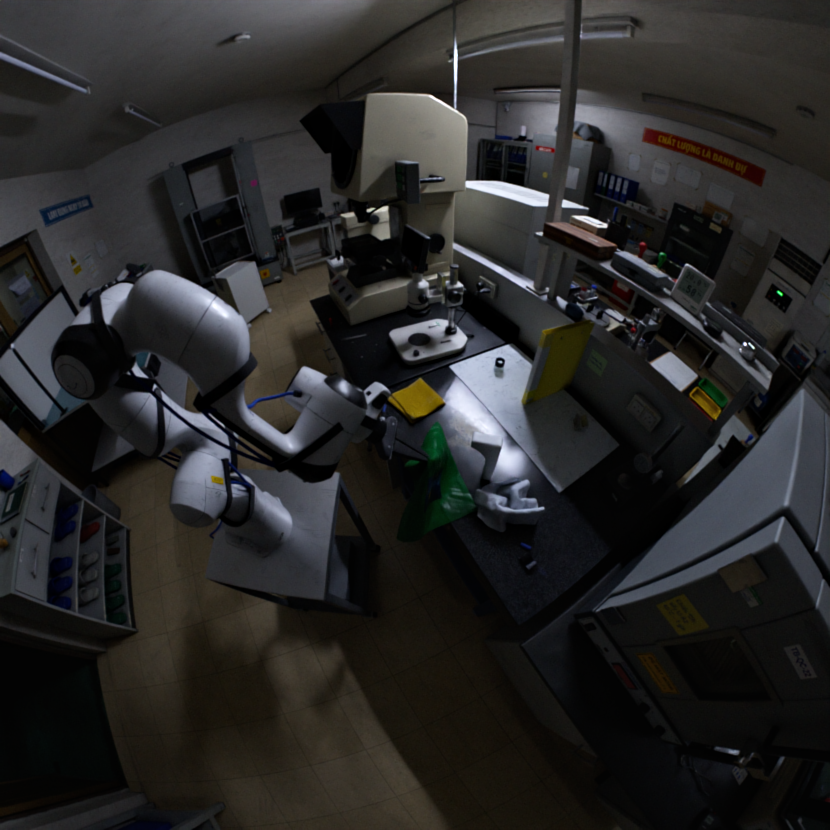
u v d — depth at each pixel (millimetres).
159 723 708
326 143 1014
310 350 2614
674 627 301
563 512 803
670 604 308
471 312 1476
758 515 220
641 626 375
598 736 385
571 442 956
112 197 1911
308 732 869
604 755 343
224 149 2152
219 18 416
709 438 642
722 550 263
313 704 972
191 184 2479
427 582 1398
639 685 390
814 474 181
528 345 1288
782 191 939
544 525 783
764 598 159
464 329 1377
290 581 678
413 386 1121
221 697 917
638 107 1624
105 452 1629
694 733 224
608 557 964
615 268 692
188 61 688
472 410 1061
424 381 1158
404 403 1071
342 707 974
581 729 409
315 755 789
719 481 501
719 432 653
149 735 632
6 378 763
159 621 1122
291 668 1084
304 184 3291
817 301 1078
